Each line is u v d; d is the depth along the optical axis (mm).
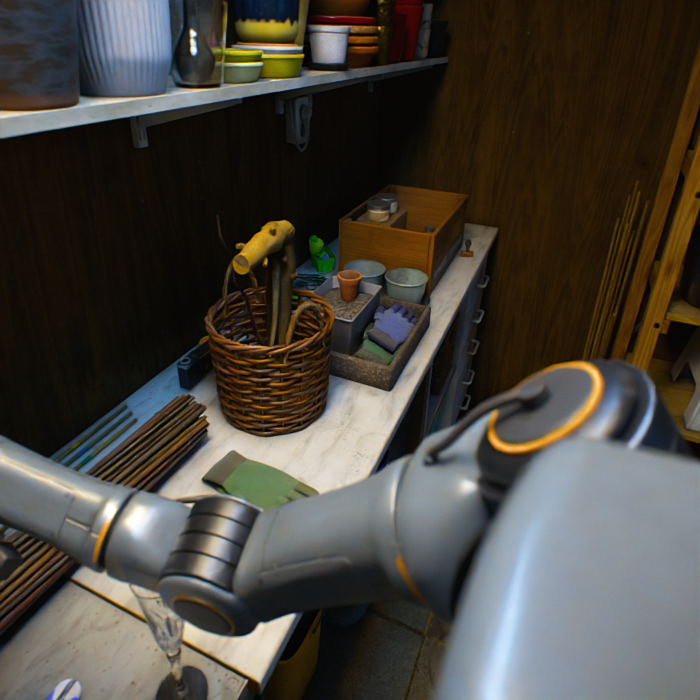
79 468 995
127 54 667
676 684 103
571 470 153
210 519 446
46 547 751
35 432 985
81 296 1023
